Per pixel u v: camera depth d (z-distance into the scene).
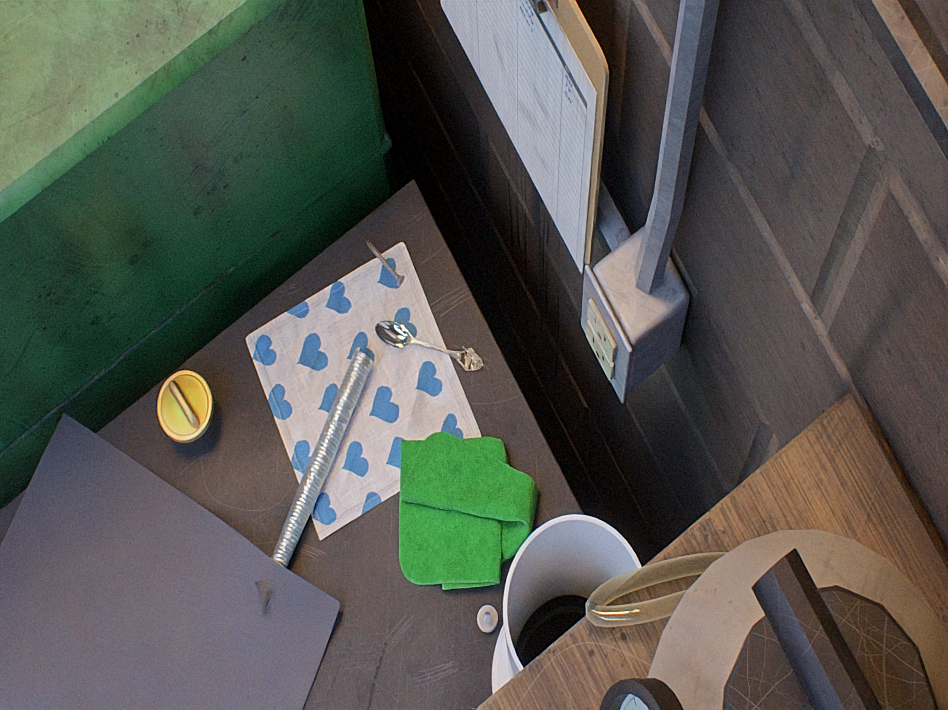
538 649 1.569
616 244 1.284
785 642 0.660
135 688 1.573
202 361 1.639
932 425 0.895
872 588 0.743
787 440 1.164
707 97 1.005
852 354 0.964
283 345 1.638
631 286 1.229
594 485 2.010
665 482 1.618
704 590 0.763
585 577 1.447
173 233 1.547
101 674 1.577
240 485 1.612
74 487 1.616
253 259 1.697
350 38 1.493
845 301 0.936
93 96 1.353
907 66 0.557
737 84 0.947
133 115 1.360
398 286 1.647
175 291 1.636
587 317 1.297
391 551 1.593
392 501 1.603
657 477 1.644
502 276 1.971
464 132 1.797
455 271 1.649
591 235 1.288
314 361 1.634
